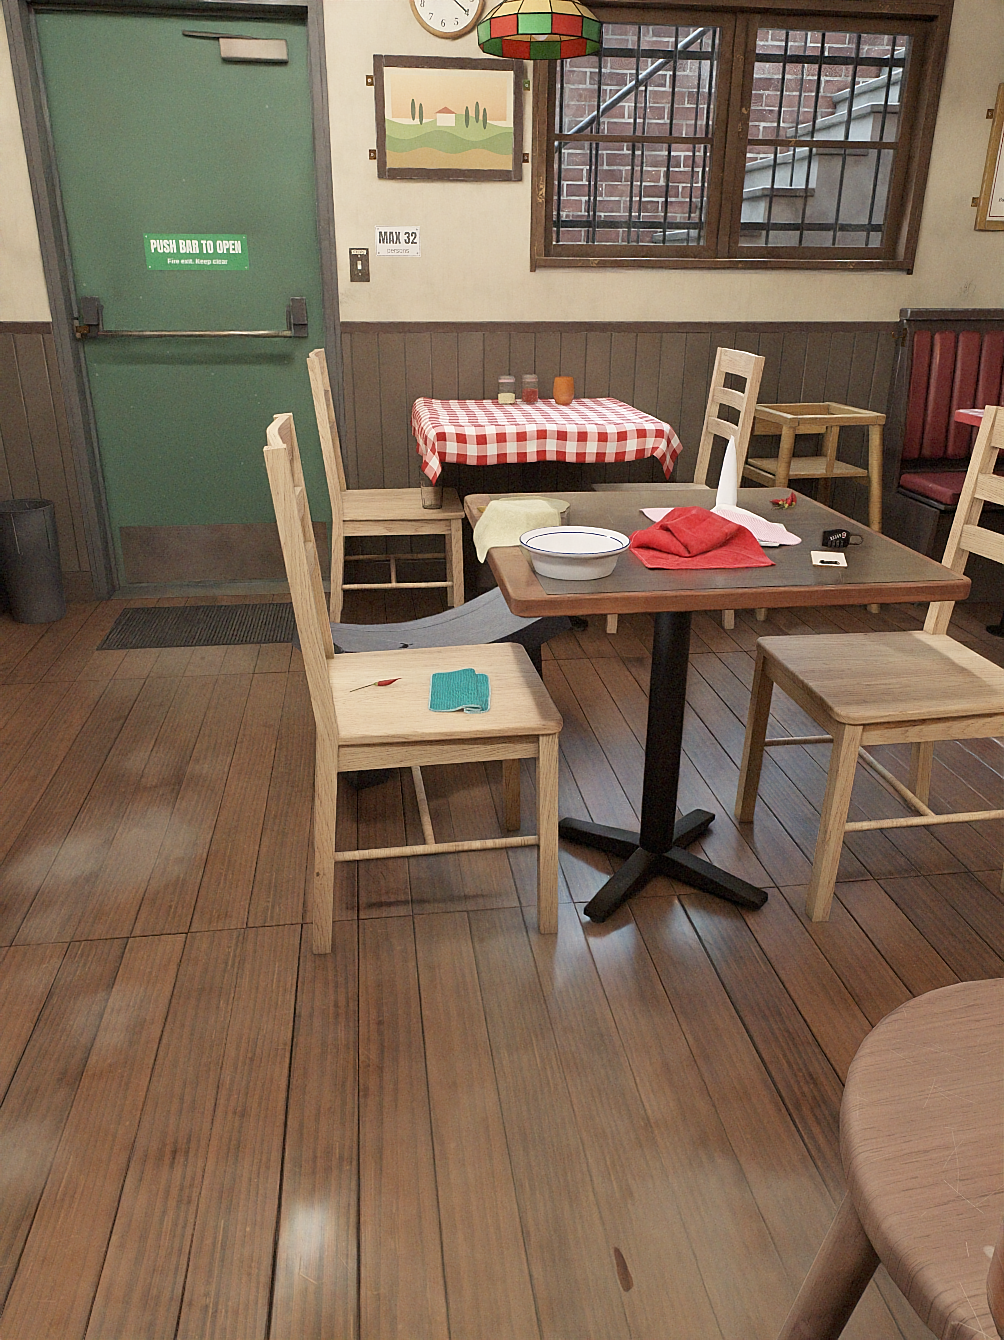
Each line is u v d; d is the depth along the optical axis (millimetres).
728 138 3579
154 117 3371
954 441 3955
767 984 1790
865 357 3889
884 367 3914
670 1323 1212
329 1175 1407
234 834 2255
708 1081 1574
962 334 3851
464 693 1843
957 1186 515
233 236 3540
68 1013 1709
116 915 1970
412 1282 1258
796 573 1591
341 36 3254
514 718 1770
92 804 2377
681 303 3726
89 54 3278
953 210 3733
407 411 3728
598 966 1834
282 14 3283
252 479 3873
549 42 3117
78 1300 1234
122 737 2718
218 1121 1495
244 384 3736
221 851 2188
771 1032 1677
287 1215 1347
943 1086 578
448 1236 1319
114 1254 1292
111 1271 1270
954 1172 523
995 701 1854
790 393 3903
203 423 3769
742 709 2919
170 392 3711
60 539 3729
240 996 1752
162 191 3458
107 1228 1327
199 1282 1257
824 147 3661
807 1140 1469
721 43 3469
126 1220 1338
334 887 2064
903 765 2593
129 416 3723
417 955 1861
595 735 2751
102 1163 1423
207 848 2199
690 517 1714
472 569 3994
